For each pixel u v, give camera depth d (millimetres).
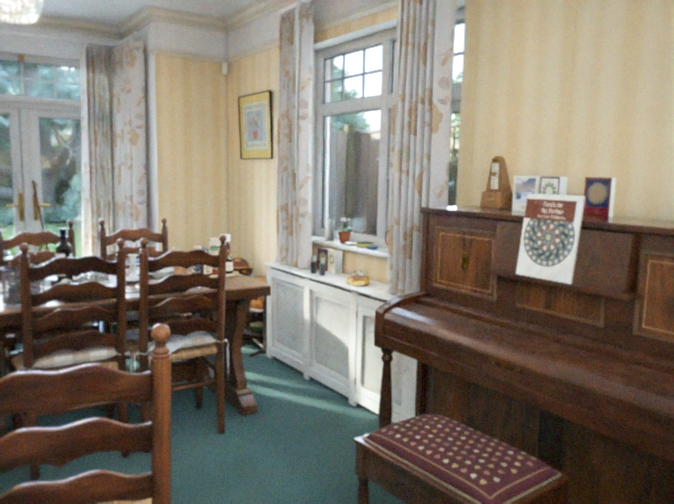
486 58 2794
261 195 4781
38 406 1089
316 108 4280
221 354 2997
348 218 3928
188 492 2485
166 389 1204
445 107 2882
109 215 5467
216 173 5235
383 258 3528
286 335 4390
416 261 3053
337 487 2548
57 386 1095
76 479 1152
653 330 1851
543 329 2141
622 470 1984
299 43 3849
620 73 2263
